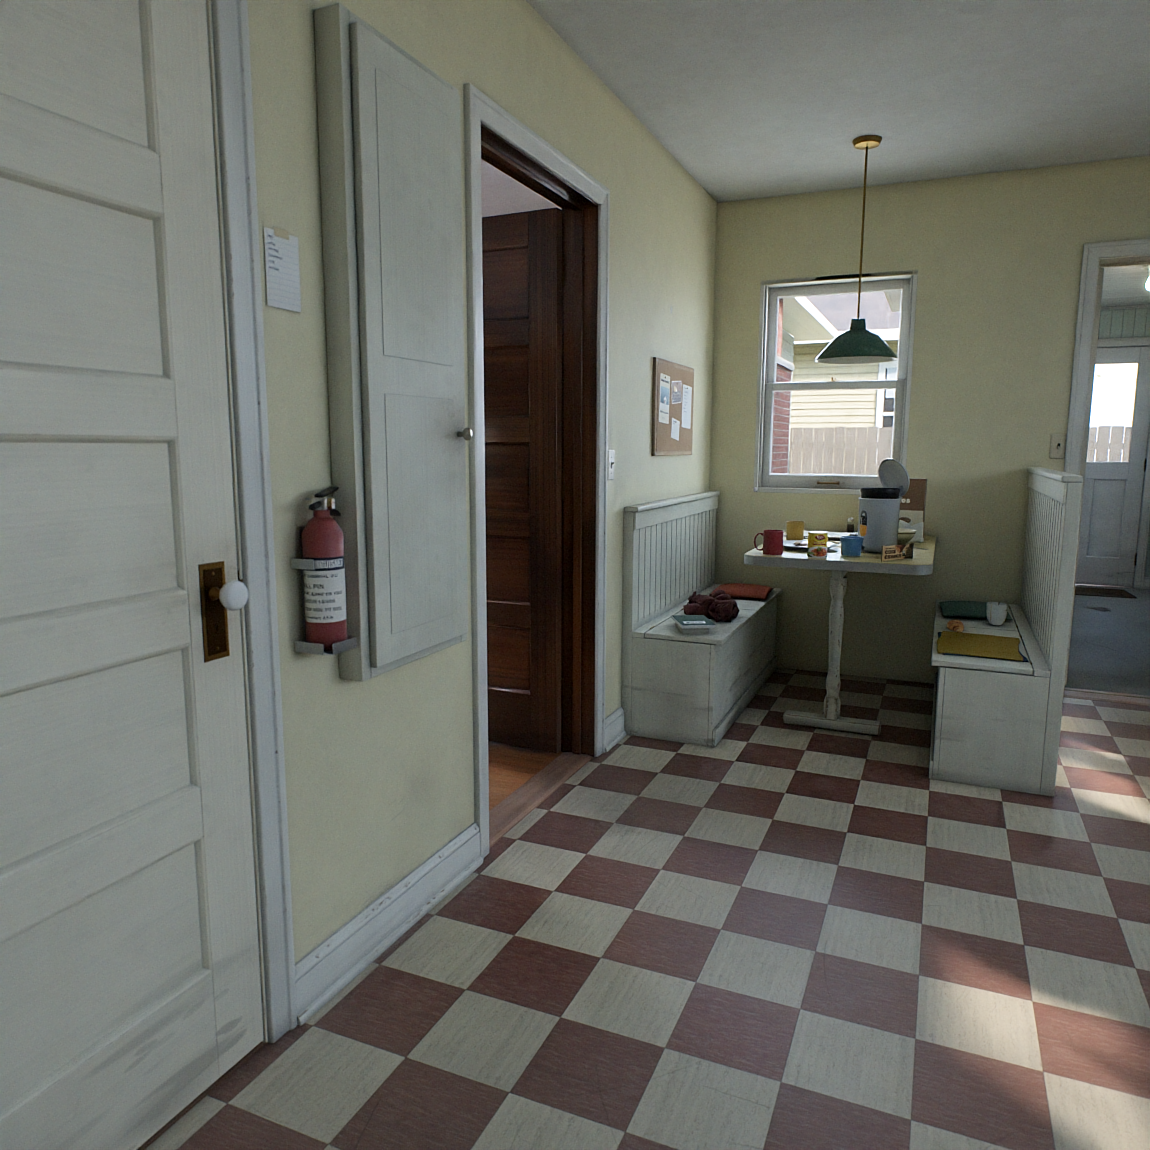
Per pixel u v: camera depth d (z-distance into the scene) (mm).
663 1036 1736
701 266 4240
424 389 1932
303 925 1793
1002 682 2949
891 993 1875
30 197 1190
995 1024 1776
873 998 1858
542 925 2136
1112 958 2007
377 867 2024
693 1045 1710
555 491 3154
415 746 2142
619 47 2711
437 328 1962
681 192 3867
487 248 3150
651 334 3608
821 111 3222
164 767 1459
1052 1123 1517
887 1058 1676
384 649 1853
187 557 1460
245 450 1545
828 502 4419
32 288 1200
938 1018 1794
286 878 1706
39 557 1234
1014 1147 1464
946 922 2157
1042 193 3866
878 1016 1800
